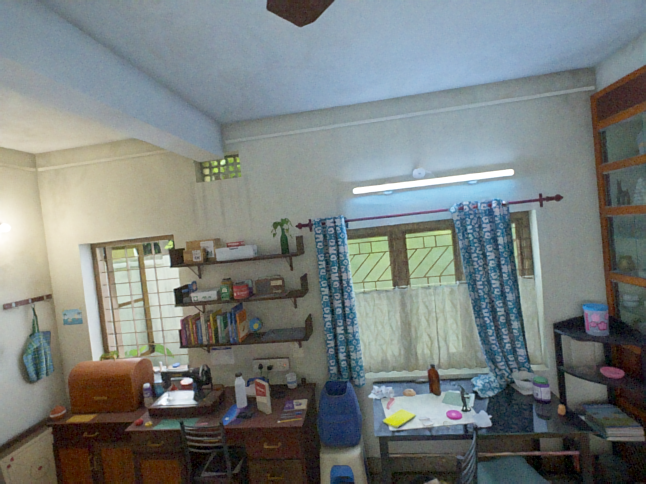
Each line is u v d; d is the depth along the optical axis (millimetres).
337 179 2603
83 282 2938
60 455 2526
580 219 2388
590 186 2371
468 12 1551
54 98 1380
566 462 2439
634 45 1992
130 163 2826
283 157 2651
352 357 2487
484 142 2450
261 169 2679
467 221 2345
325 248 2616
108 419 2479
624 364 2279
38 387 2771
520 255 2538
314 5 787
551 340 2449
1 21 1071
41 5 1218
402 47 1802
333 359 2506
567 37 1884
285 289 2696
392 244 2699
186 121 2173
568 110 2368
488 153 2450
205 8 1338
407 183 2485
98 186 2874
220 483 2160
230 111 2448
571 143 2374
